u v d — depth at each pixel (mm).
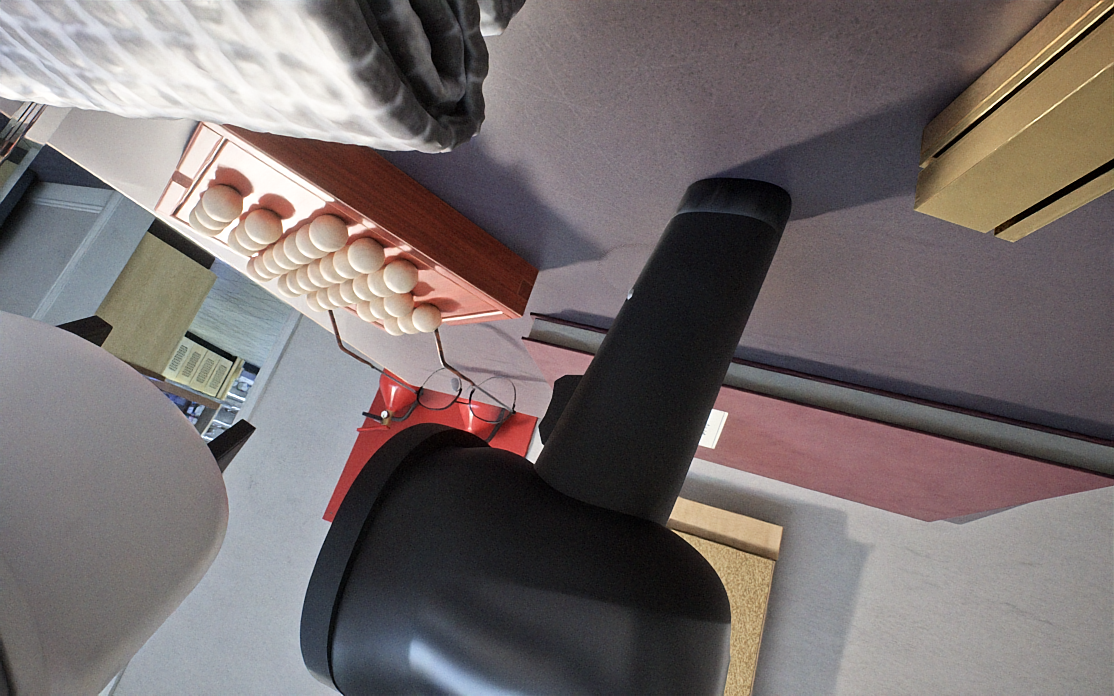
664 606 124
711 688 122
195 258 3764
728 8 129
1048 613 1324
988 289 192
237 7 79
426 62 98
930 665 1348
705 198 181
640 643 120
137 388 104
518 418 1910
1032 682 1283
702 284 168
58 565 75
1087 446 268
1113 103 96
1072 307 187
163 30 91
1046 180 115
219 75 97
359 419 2118
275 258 279
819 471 411
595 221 231
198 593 2016
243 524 2079
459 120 117
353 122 99
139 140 299
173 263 3617
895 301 216
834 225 187
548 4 143
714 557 1477
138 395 103
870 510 1514
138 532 89
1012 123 109
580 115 177
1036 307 193
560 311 334
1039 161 111
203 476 107
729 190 179
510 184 225
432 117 104
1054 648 1296
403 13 89
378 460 149
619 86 161
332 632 135
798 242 201
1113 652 1265
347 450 2078
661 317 167
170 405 109
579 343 340
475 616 129
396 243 245
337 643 135
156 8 86
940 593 1398
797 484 474
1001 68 118
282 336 2386
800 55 134
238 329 6384
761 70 141
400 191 241
